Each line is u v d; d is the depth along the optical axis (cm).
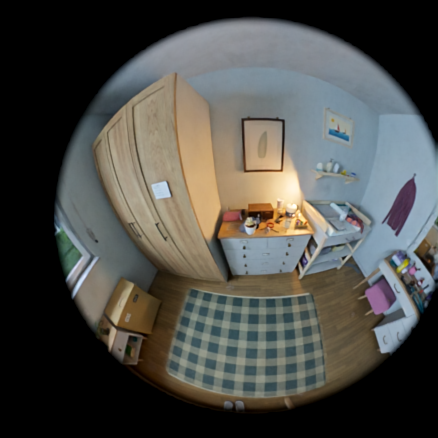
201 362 36.3
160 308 78.7
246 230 89.2
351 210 110.4
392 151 47.9
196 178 64.6
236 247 98.1
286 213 111.1
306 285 117.6
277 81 50.5
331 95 50.1
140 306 52.1
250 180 111.1
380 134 55.8
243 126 78.3
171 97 23.6
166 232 72.5
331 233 74.9
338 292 96.7
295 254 108.2
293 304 98.1
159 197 54.8
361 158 86.6
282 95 59.9
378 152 71.5
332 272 125.7
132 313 37.9
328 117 66.4
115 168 37.1
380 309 35.5
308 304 94.3
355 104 47.3
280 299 106.1
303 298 102.6
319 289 108.5
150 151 38.6
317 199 124.0
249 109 69.9
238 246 97.3
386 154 59.1
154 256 99.1
